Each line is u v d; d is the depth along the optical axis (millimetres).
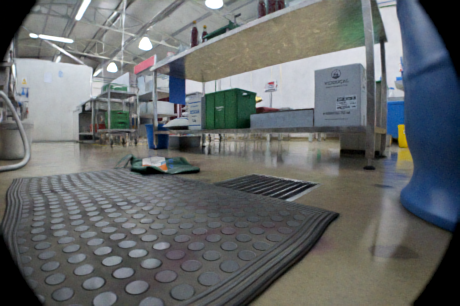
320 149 2228
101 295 177
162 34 8845
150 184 634
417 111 365
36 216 348
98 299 171
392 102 2796
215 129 1585
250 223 354
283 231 322
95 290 183
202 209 421
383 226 331
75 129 5101
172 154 1672
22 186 553
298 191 604
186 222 358
